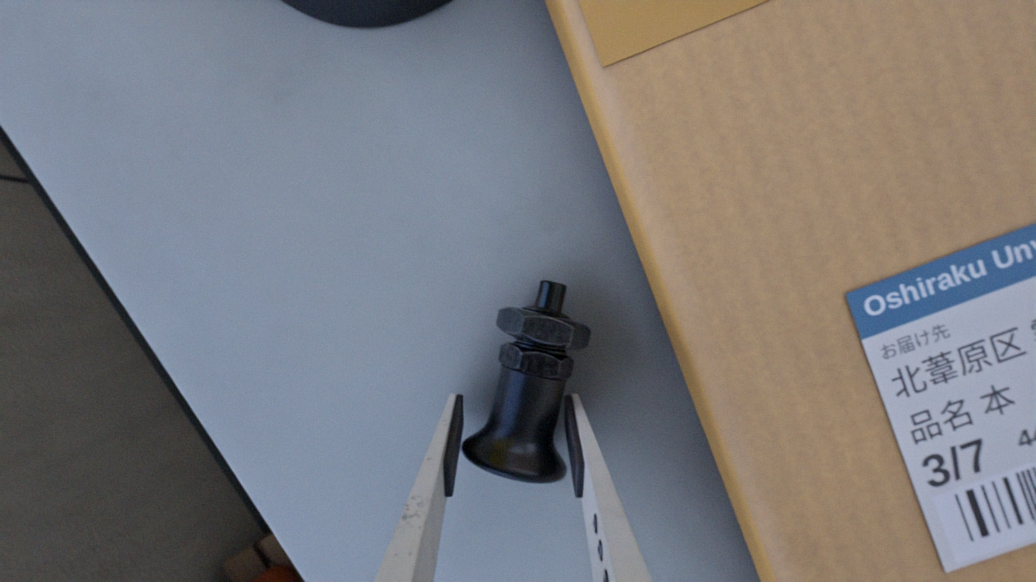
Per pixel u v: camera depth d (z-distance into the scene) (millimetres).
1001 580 145
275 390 167
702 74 136
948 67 136
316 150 162
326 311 166
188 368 167
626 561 95
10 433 754
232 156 162
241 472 169
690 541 170
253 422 168
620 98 137
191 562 903
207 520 981
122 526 827
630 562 95
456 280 165
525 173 163
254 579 918
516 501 170
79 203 163
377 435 168
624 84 136
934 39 136
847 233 139
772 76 136
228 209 163
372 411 168
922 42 136
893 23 135
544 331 141
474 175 163
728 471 151
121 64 161
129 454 908
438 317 166
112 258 165
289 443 168
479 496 169
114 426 912
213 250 164
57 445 805
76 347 931
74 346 929
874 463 143
